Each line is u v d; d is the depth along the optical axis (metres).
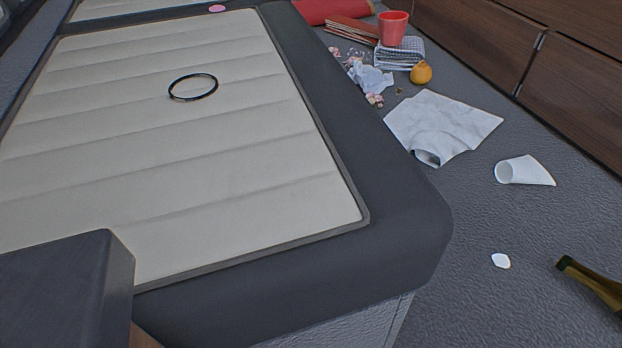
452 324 0.572
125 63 0.506
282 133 0.377
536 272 0.632
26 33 0.684
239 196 0.312
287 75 0.469
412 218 0.287
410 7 1.430
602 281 0.556
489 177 0.808
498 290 0.611
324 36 1.419
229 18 0.620
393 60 1.164
